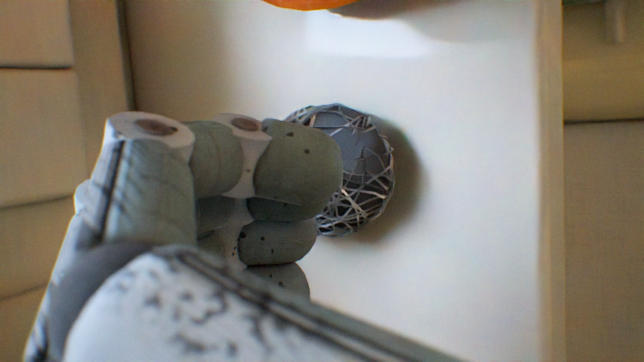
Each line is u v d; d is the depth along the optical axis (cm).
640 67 33.6
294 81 20.9
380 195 17.8
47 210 23.2
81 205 9.8
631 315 36.6
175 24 24.5
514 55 15.9
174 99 25.3
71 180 22.2
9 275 22.1
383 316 20.0
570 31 36.2
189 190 7.8
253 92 22.3
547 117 15.9
